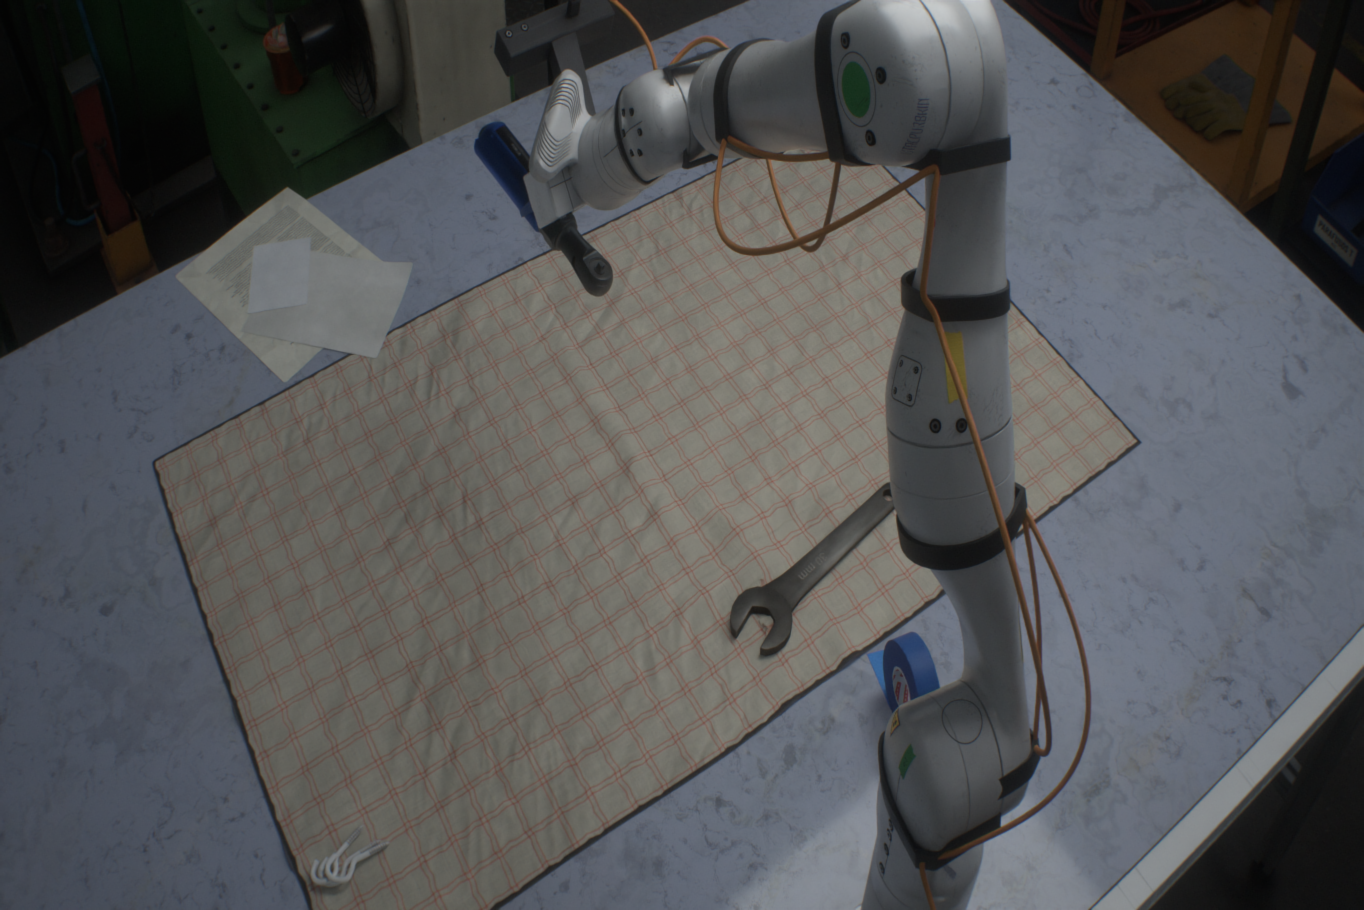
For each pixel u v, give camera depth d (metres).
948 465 0.850
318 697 1.352
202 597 1.425
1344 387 1.639
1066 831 1.266
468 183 1.859
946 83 0.769
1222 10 3.499
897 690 1.332
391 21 2.163
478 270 1.749
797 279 1.741
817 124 0.842
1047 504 1.516
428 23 2.162
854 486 1.530
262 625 1.405
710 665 1.384
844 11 0.799
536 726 1.337
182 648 1.385
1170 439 1.579
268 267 1.753
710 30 2.097
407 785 1.294
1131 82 3.254
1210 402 1.618
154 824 1.257
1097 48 3.222
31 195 3.240
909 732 0.931
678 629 1.410
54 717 1.326
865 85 0.780
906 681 1.294
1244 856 2.204
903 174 1.880
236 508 1.502
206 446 1.559
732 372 1.638
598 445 1.565
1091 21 3.460
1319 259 2.866
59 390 1.616
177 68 3.154
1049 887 1.230
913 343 0.857
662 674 1.377
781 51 0.876
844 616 1.420
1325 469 1.552
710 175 1.870
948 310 0.833
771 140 0.921
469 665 1.380
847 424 1.588
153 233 3.196
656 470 1.542
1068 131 1.955
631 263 1.757
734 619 1.404
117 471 1.535
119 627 1.399
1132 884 1.232
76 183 3.112
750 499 1.516
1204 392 1.629
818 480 1.531
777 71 0.876
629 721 1.342
